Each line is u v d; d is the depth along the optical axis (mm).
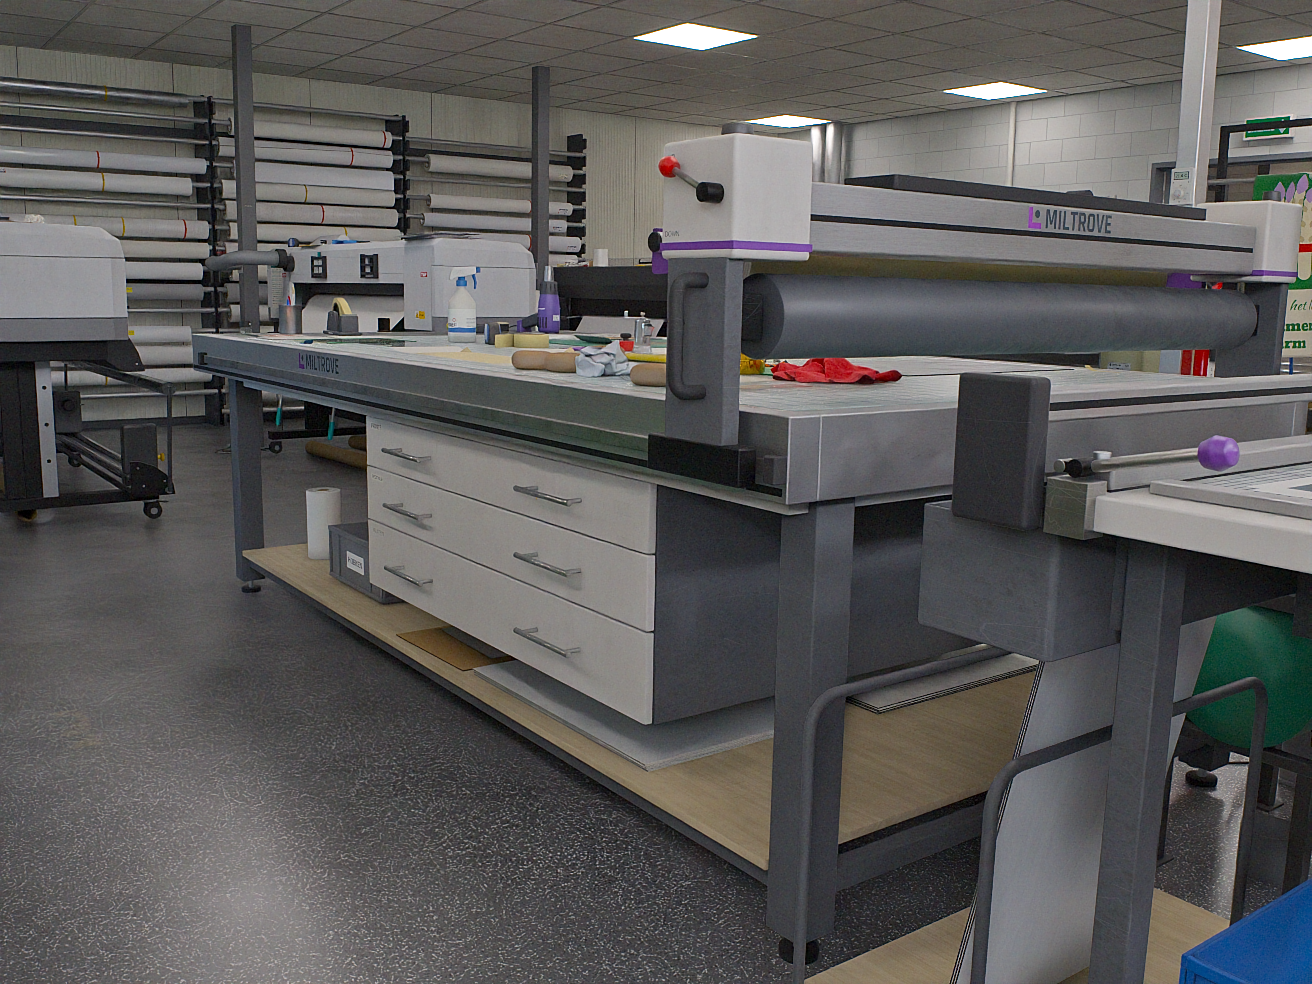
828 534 1781
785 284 1761
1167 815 2262
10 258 4667
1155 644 1106
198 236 8692
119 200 8363
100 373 6161
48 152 8020
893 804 2150
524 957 1917
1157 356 4564
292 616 3872
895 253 1864
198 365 3999
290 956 1904
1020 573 1127
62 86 8014
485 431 2370
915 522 2468
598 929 2007
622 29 7393
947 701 2703
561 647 2335
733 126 1699
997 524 1085
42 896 2068
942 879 2198
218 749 2751
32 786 2522
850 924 2036
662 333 7959
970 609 1180
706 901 2107
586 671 2267
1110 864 1164
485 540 2557
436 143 9712
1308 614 1312
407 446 2842
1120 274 2509
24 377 5016
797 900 1735
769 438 1684
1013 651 1142
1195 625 1635
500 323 4483
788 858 1881
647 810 2231
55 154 8044
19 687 3137
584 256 11016
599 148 10939
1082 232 2139
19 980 1814
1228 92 8349
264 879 2151
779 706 1868
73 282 4815
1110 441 2111
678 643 2138
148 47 8098
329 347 3271
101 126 8429
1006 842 1531
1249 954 1261
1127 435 2140
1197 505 992
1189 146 4041
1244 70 8196
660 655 2117
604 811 2466
